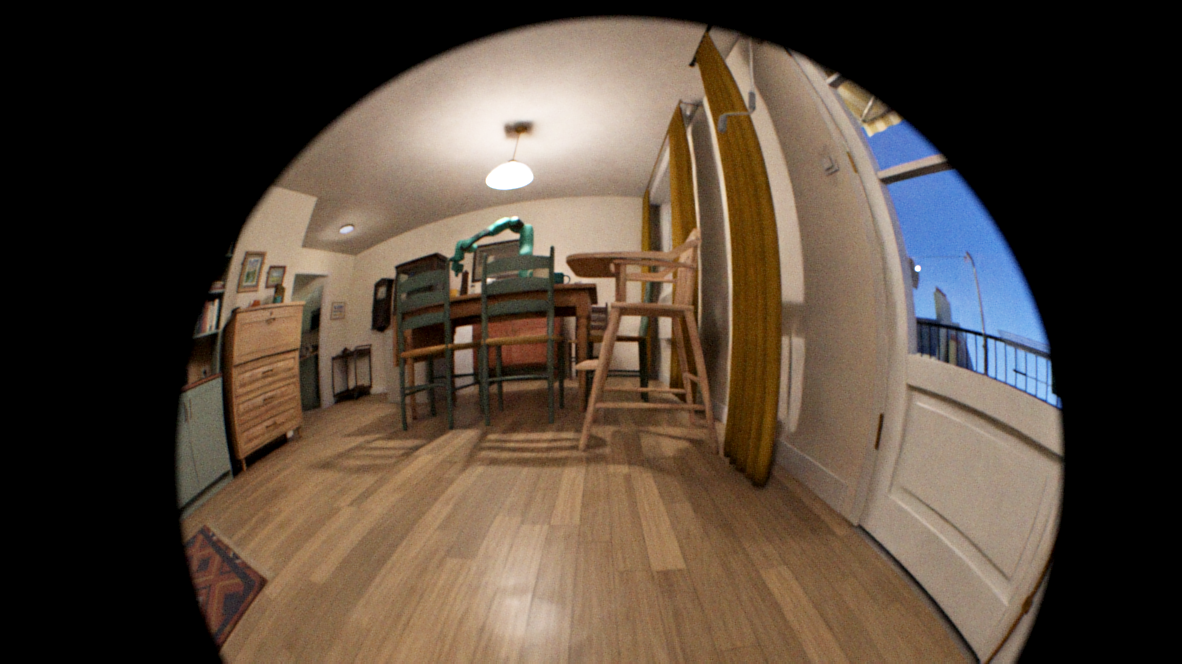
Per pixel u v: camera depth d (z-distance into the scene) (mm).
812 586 516
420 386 1519
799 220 746
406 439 1428
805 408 968
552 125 1409
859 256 532
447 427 1634
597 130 1567
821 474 869
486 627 438
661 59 498
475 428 1597
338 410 2706
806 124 383
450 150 1397
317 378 3158
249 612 197
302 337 3228
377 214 2040
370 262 3073
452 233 3165
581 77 733
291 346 1271
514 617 468
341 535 596
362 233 2329
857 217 463
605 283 3633
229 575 217
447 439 1414
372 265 3103
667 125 1441
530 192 2845
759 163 564
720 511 819
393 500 812
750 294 840
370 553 559
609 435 1468
